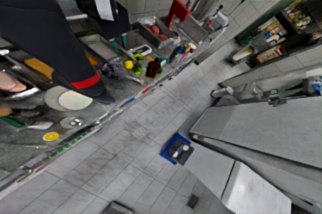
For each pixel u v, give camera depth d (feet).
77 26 1.536
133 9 1.903
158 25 2.385
